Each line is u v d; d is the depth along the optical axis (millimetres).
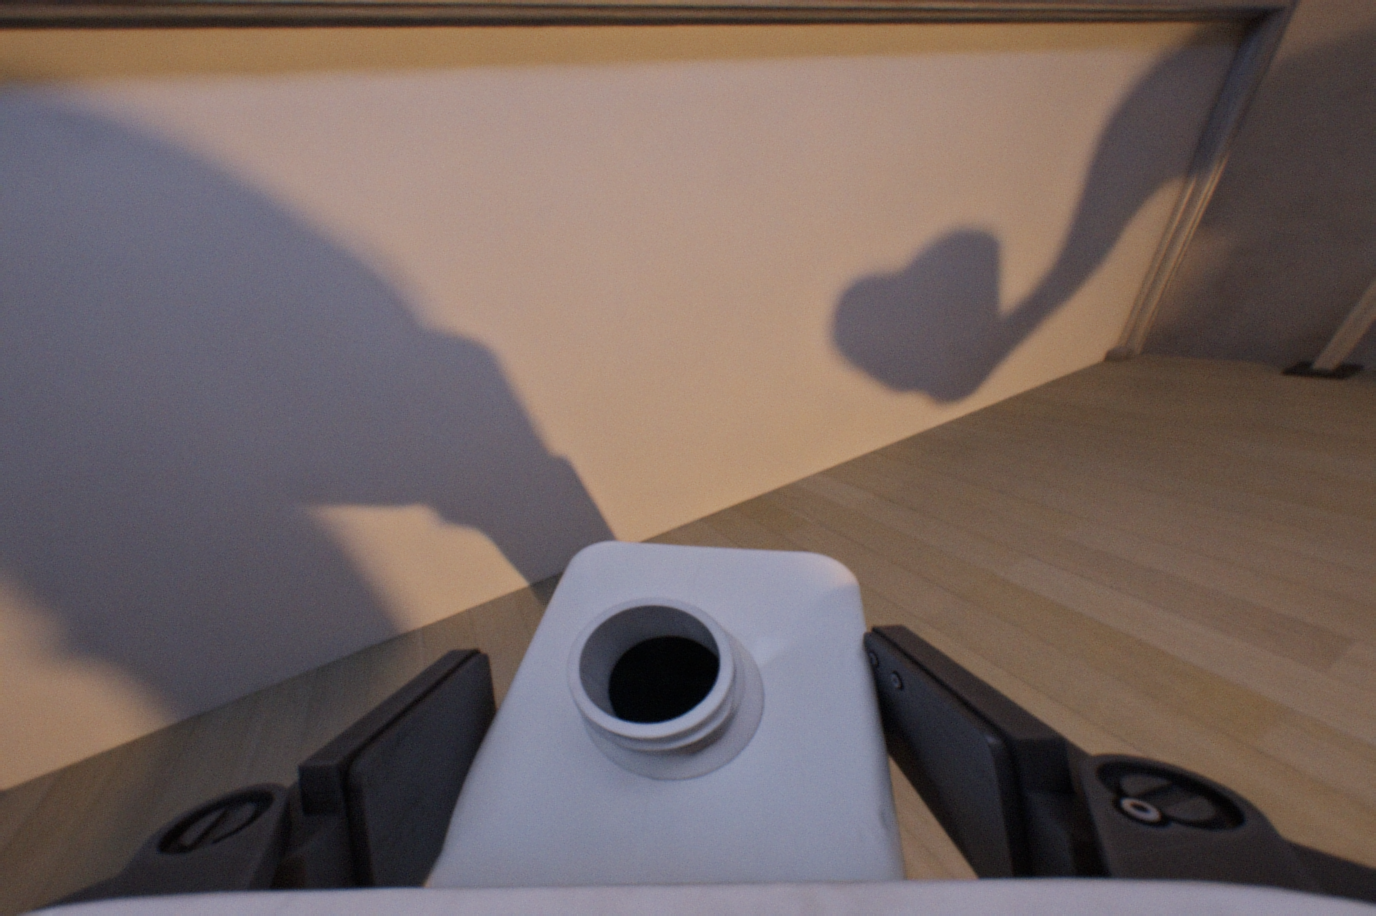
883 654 79
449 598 500
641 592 99
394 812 61
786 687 77
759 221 441
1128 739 288
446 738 75
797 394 578
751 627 87
